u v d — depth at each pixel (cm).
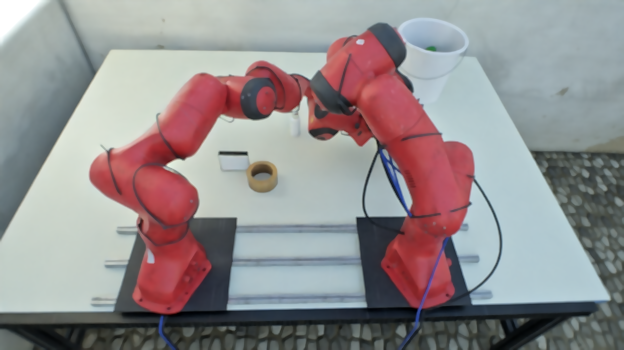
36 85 154.0
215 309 96.4
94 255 107.3
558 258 113.8
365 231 113.9
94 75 197.5
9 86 139.3
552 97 212.9
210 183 126.5
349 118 118.3
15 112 142.8
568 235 119.5
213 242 109.0
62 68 170.7
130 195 73.7
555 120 226.5
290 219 118.6
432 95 156.3
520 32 181.7
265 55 178.4
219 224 113.1
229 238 110.1
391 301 100.0
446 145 85.4
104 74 163.2
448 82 171.2
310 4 170.8
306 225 115.0
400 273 103.0
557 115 223.4
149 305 95.2
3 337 138.6
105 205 118.7
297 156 136.5
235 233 111.4
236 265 106.7
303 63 175.5
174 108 79.6
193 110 80.1
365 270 105.5
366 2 170.3
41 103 157.3
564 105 217.4
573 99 214.0
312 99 126.0
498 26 179.3
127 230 111.0
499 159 140.4
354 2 170.2
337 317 99.5
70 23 175.4
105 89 156.5
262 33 181.6
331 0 169.4
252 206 121.2
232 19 175.9
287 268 107.6
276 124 147.1
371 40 72.6
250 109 87.5
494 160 139.9
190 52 177.3
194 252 97.0
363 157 137.7
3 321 94.3
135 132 140.7
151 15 173.9
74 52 179.4
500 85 206.3
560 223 122.4
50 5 160.5
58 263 105.1
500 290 106.2
